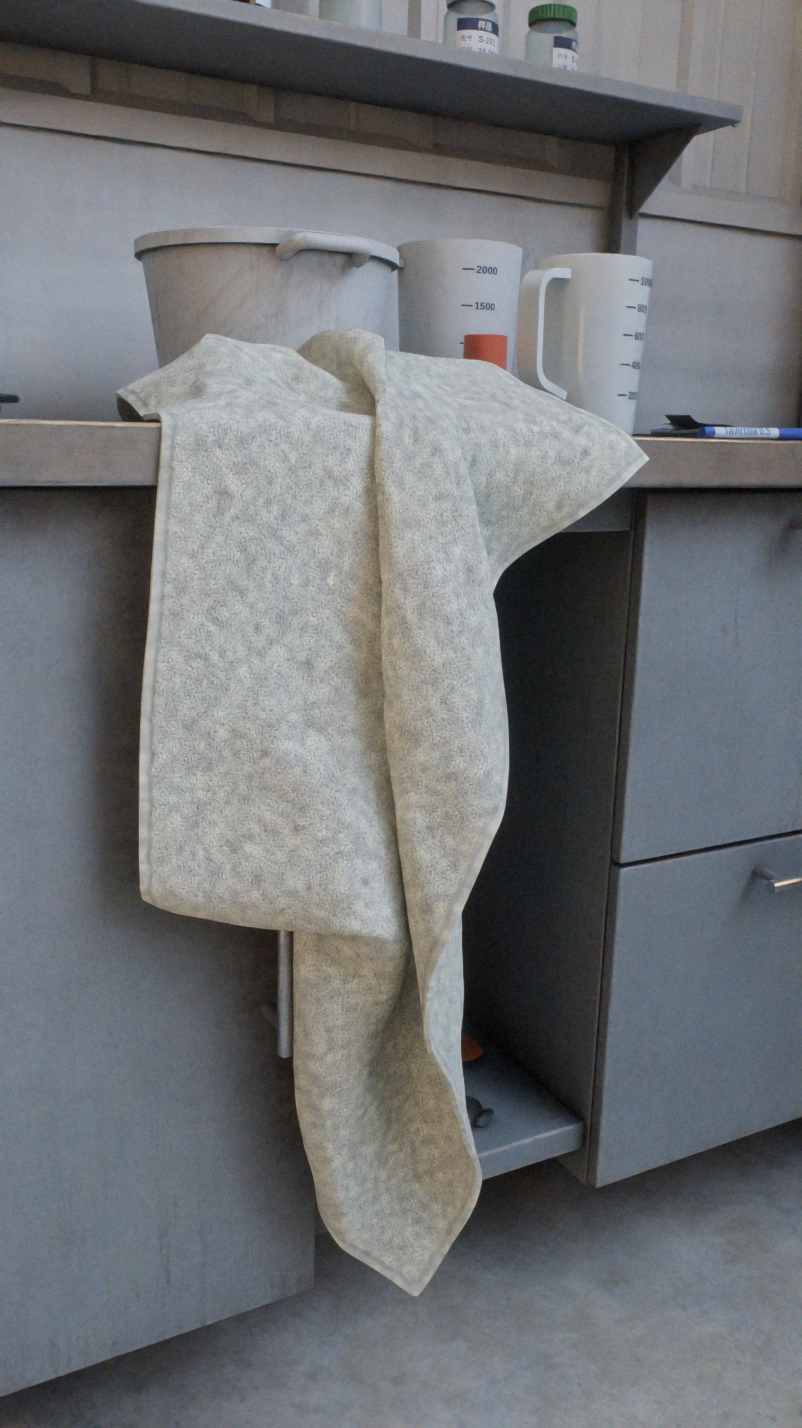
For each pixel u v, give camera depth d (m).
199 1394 1.045
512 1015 1.251
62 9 1.156
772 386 1.901
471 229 1.584
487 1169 1.097
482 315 1.255
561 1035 1.172
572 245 1.664
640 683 1.026
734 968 1.169
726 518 1.031
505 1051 1.271
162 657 0.768
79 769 0.802
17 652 0.765
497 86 1.373
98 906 0.832
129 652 0.801
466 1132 0.893
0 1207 0.848
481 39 1.387
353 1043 0.868
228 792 0.807
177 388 0.820
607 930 1.091
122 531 0.780
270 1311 1.145
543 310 1.030
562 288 1.059
